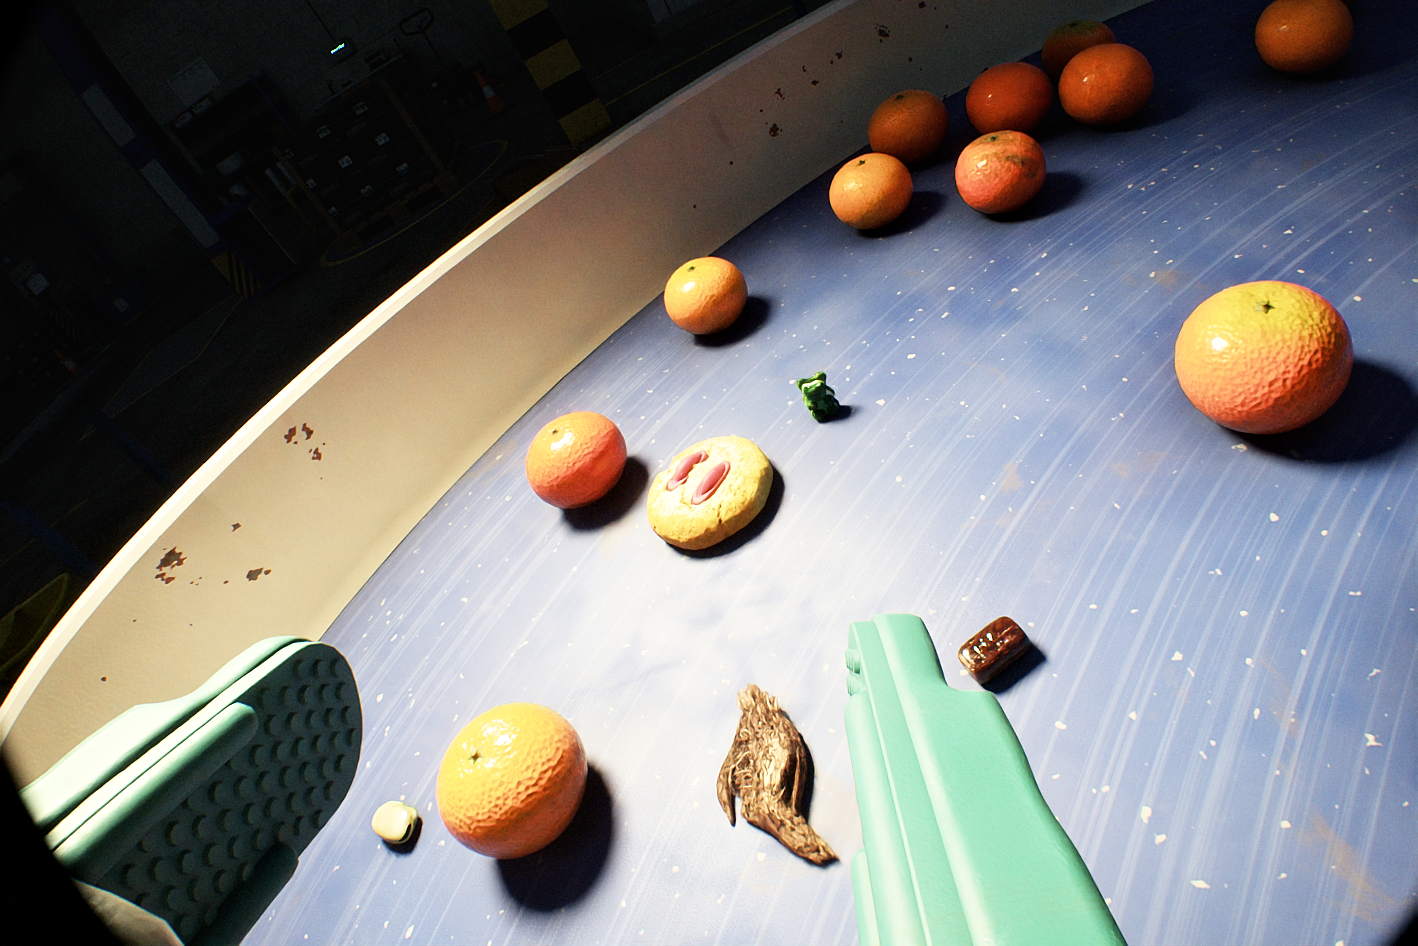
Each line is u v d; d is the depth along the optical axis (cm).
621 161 60.3
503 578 42.8
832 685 29.3
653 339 57.1
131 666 38.2
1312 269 34.6
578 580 40.1
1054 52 57.6
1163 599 26.2
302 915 30.4
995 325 41.6
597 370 57.1
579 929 25.7
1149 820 21.2
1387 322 30.3
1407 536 23.6
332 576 47.4
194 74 856.1
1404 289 31.1
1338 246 34.9
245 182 945.5
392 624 43.9
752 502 37.0
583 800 29.8
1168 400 32.7
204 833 7.6
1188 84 53.0
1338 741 20.2
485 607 41.6
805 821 25.3
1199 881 19.3
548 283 58.1
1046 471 32.7
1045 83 53.6
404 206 516.3
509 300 56.4
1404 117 39.9
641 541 40.3
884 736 7.4
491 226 55.7
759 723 27.9
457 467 53.6
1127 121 52.5
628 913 25.5
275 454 46.1
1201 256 38.7
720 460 39.2
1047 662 26.4
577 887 27.0
